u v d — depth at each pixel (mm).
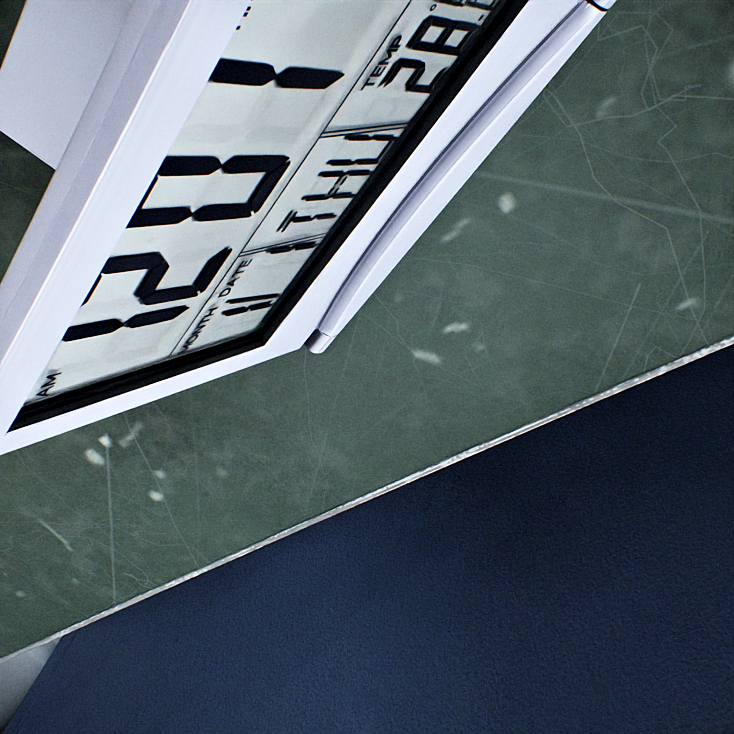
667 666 193
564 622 220
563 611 223
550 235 163
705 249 158
